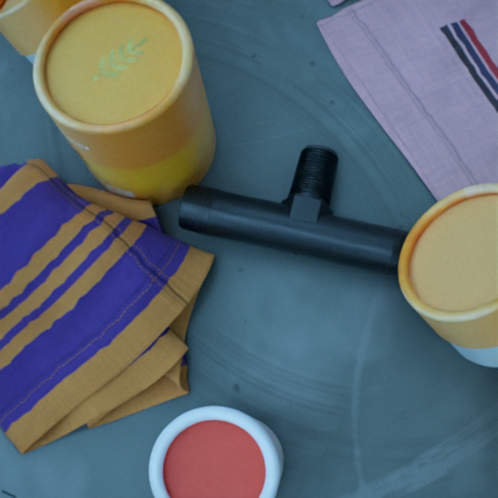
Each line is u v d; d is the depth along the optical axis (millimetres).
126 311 378
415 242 369
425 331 400
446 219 368
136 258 382
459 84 433
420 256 365
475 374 393
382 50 442
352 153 428
